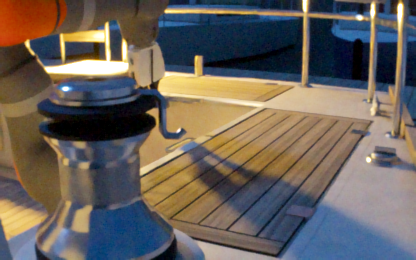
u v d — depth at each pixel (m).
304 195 0.919
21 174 1.177
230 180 0.996
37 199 1.181
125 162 0.521
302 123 1.451
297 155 1.154
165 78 2.233
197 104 1.827
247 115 1.540
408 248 0.705
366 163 1.097
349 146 1.228
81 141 0.479
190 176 1.016
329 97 1.845
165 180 0.996
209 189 0.951
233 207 0.867
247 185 0.969
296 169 1.059
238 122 1.458
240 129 1.377
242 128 1.388
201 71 2.285
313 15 1.961
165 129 0.544
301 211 0.845
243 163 1.098
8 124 1.097
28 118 1.069
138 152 0.544
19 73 1.039
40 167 1.142
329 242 0.735
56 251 0.510
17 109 1.054
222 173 1.034
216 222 0.808
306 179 1.004
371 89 1.759
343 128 1.400
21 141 1.122
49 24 1.008
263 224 0.800
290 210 0.849
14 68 1.034
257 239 0.750
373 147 1.219
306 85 2.045
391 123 1.468
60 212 0.536
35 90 1.053
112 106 0.489
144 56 1.334
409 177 1.006
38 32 0.991
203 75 2.287
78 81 0.517
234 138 1.293
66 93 0.492
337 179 0.999
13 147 1.150
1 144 2.349
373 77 1.746
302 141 1.267
